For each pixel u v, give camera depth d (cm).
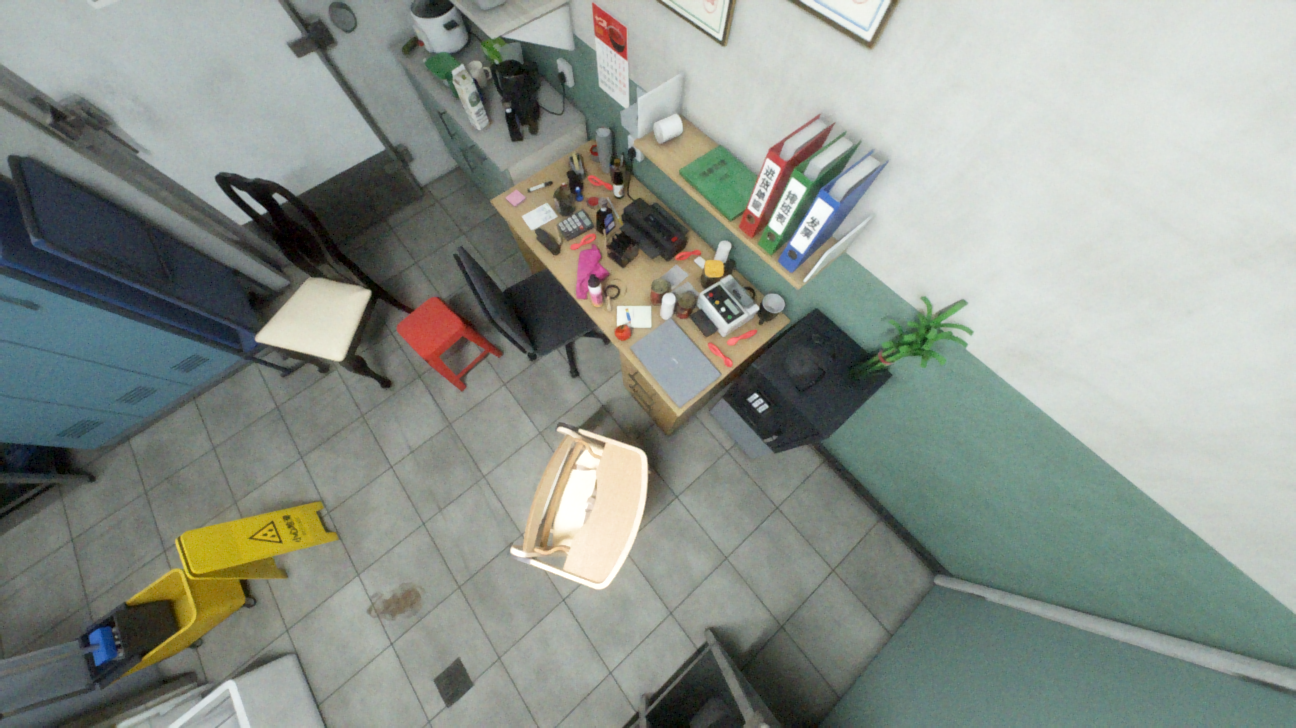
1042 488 110.3
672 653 178.5
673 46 117.8
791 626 181.4
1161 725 94.8
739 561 191.6
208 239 208.4
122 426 211.6
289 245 187.5
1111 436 87.0
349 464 212.5
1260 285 57.5
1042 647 128.6
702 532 196.6
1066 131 63.5
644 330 155.8
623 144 175.6
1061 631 128.5
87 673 149.3
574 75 172.6
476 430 217.9
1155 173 58.9
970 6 63.5
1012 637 138.5
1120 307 71.9
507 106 166.5
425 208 276.4
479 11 137.4
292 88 192.2
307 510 196.1
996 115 69.2
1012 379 97.3
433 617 185.6
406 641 182.3
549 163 194.0
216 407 225.9
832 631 180.4
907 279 103.4
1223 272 59.5
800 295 142.4
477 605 187.1
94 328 171.0
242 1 162.2
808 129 93.0
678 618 183.4
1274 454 67.6
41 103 153.3
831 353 132.4
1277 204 52.2
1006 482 119.4
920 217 90.7
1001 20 61.7
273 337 189.8
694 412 210.7
